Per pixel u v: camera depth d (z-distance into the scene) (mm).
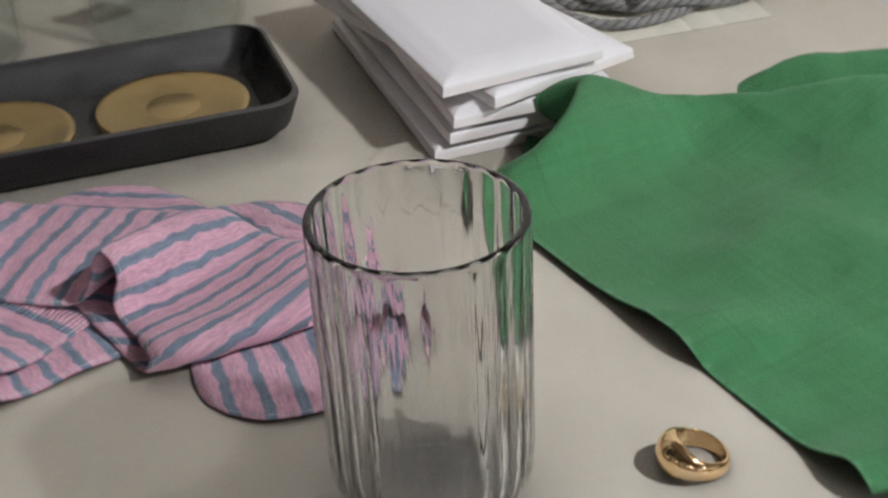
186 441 571
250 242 662
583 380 590
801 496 532
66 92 787
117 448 569
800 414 565
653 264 646
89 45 846
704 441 553
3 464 565
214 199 709
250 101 769
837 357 587
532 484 544
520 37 734
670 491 538
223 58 806
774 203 668
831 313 605
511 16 753
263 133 740
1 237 674
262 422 578
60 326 625
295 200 705
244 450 565
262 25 856
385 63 786
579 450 557
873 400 570
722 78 782
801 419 563
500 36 736
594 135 690
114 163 725
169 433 575
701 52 806
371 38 804
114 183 724
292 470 555
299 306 606
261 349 608
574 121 688
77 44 847
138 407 588
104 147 717
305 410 578
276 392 585
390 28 754
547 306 630
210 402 586
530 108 726
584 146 687
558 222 675
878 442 539
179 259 641
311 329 613
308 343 608
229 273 643
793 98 719
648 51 810
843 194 676
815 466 544
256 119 733
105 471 559
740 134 717
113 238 671
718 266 637
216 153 743
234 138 736
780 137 710
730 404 574
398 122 760
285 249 646
